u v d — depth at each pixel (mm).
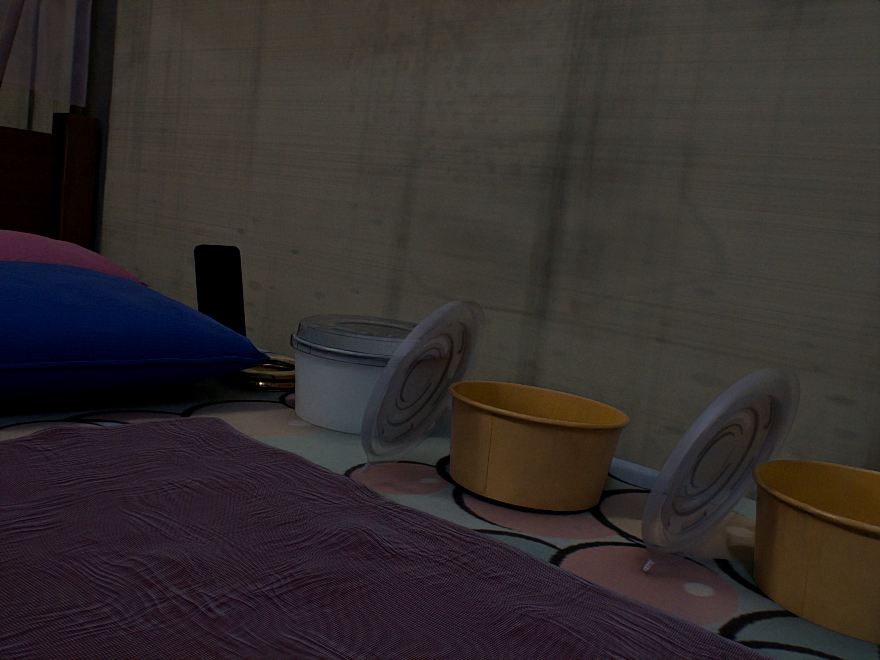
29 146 1481
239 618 426
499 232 1005
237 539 522
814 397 782
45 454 634
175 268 1440
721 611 508
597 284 923
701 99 843
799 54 782
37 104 1743
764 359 810
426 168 1075
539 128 965
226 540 518
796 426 793
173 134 1433
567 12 938
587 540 598
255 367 1002
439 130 1060
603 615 478
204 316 850
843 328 764
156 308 815
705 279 845
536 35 964
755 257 813
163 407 811
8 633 388
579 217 935
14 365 690
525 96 976
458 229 1045
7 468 595
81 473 604
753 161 812
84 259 1248
